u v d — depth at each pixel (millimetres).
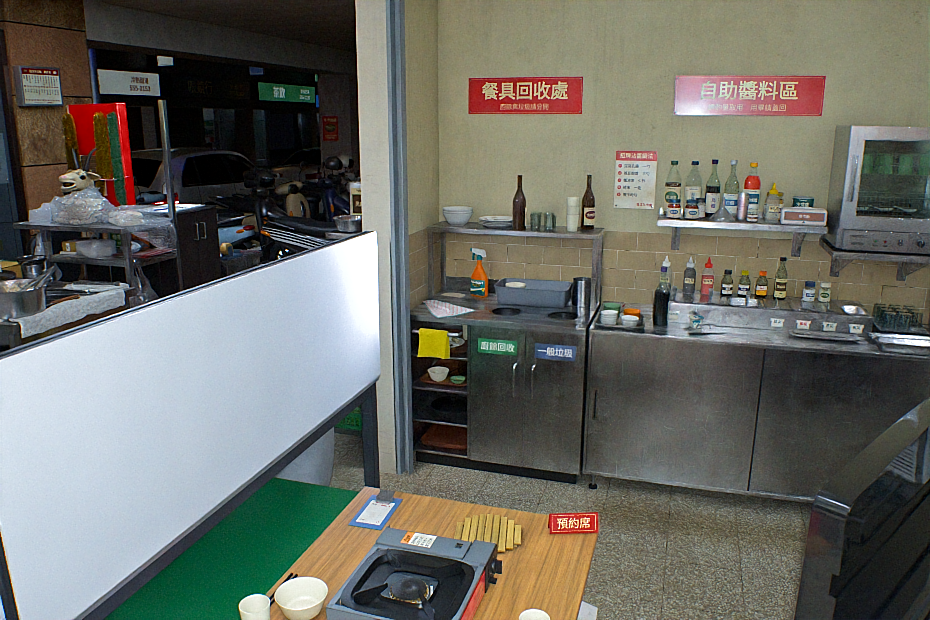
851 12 3249
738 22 3402
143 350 1622
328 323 2482
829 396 3152
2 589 1335
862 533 1280
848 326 3266
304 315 2319
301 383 2333
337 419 2640
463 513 1992
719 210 3440
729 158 3566
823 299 3486
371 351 2849
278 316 2168
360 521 1945
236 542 2725
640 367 3359
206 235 5119
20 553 1332
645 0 3501
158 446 1693
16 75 6050
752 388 3228
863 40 3262
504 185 3941
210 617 2300
